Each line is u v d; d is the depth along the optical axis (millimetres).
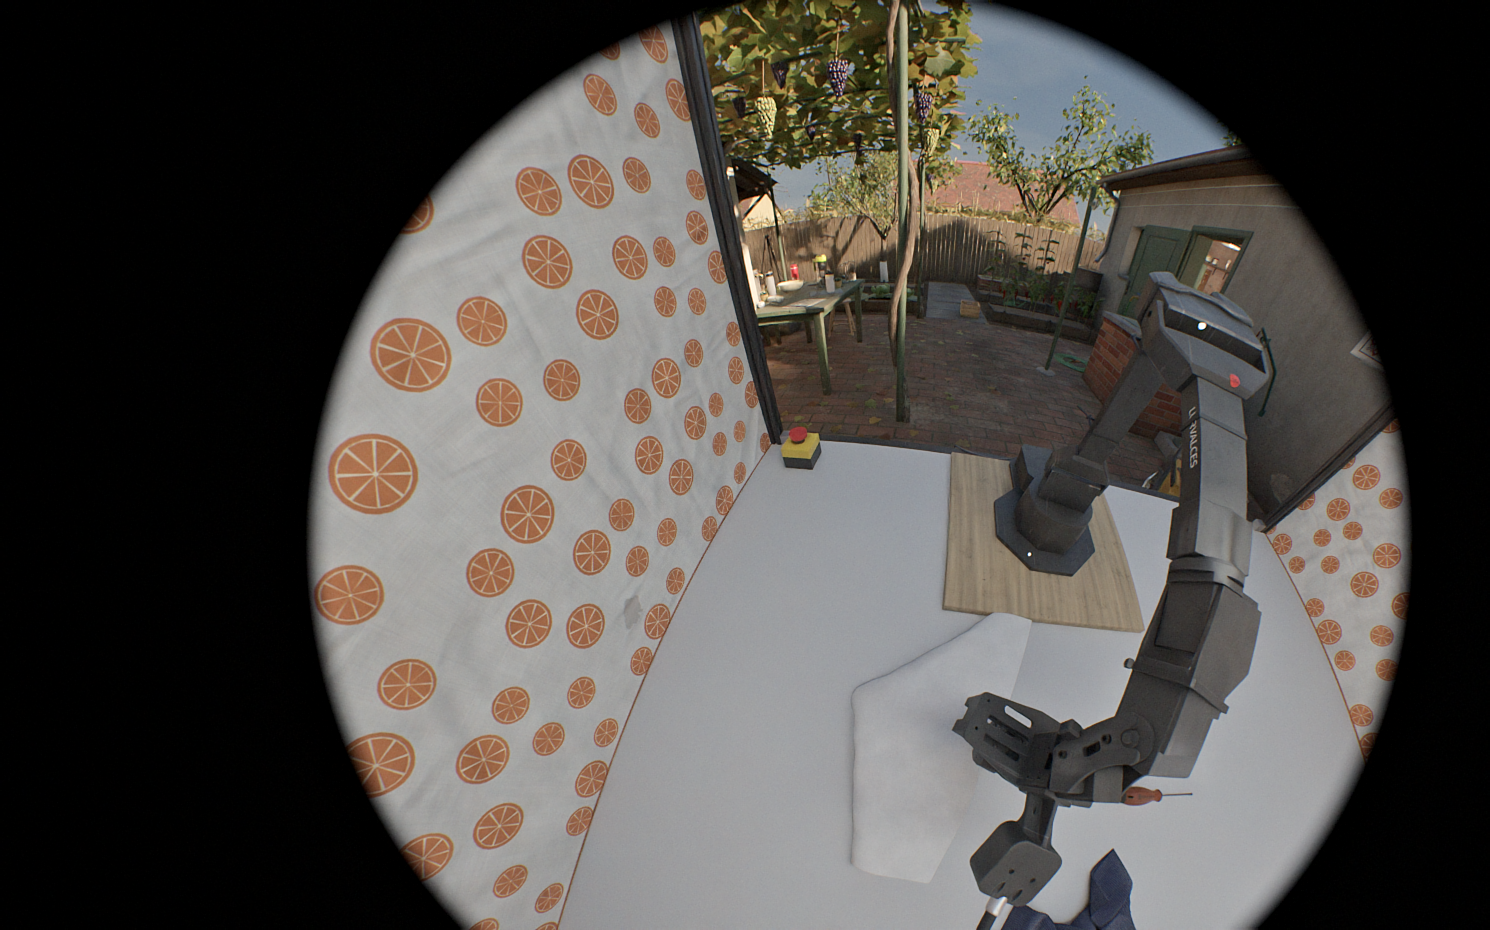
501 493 184
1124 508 567
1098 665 381
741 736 361
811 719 376
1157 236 2029
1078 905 192
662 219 252
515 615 206
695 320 387
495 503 180
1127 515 554
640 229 232
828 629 455
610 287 234
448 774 115
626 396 312
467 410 138
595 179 152
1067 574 458
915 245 5879
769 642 445
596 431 282
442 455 126
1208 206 1285
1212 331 119
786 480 656
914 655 424
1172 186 1591
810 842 278
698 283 363
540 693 229
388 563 93
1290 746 214
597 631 317
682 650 437
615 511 334
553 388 214
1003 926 193
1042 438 1974
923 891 235
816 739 360
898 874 244
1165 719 97
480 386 143
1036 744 188
